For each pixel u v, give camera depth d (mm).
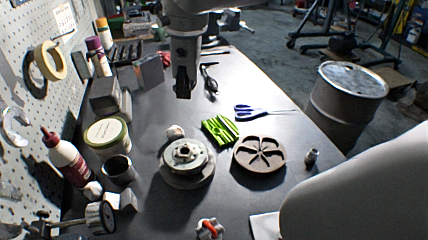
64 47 618
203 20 316
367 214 75
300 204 133
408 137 66
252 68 906
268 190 467
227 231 397
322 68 1293
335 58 2641
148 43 1179
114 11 2272
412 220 54
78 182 437
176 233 395
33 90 404
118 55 1011
